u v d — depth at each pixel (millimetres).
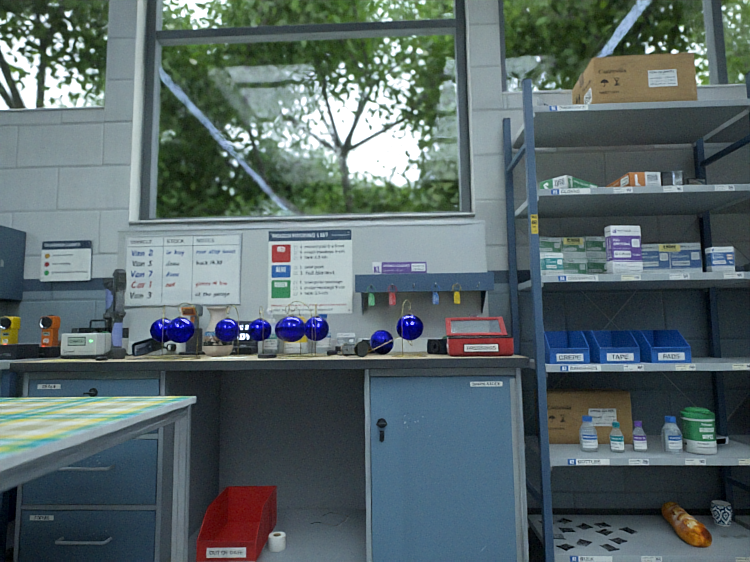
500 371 1697
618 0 5638
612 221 2325
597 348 1896
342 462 2238
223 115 7500
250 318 2321
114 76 2520
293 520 2089
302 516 2134
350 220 2386
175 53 7105
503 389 1690
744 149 2332
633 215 2273
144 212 2542
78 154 2486
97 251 2431
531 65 6314
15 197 2479
